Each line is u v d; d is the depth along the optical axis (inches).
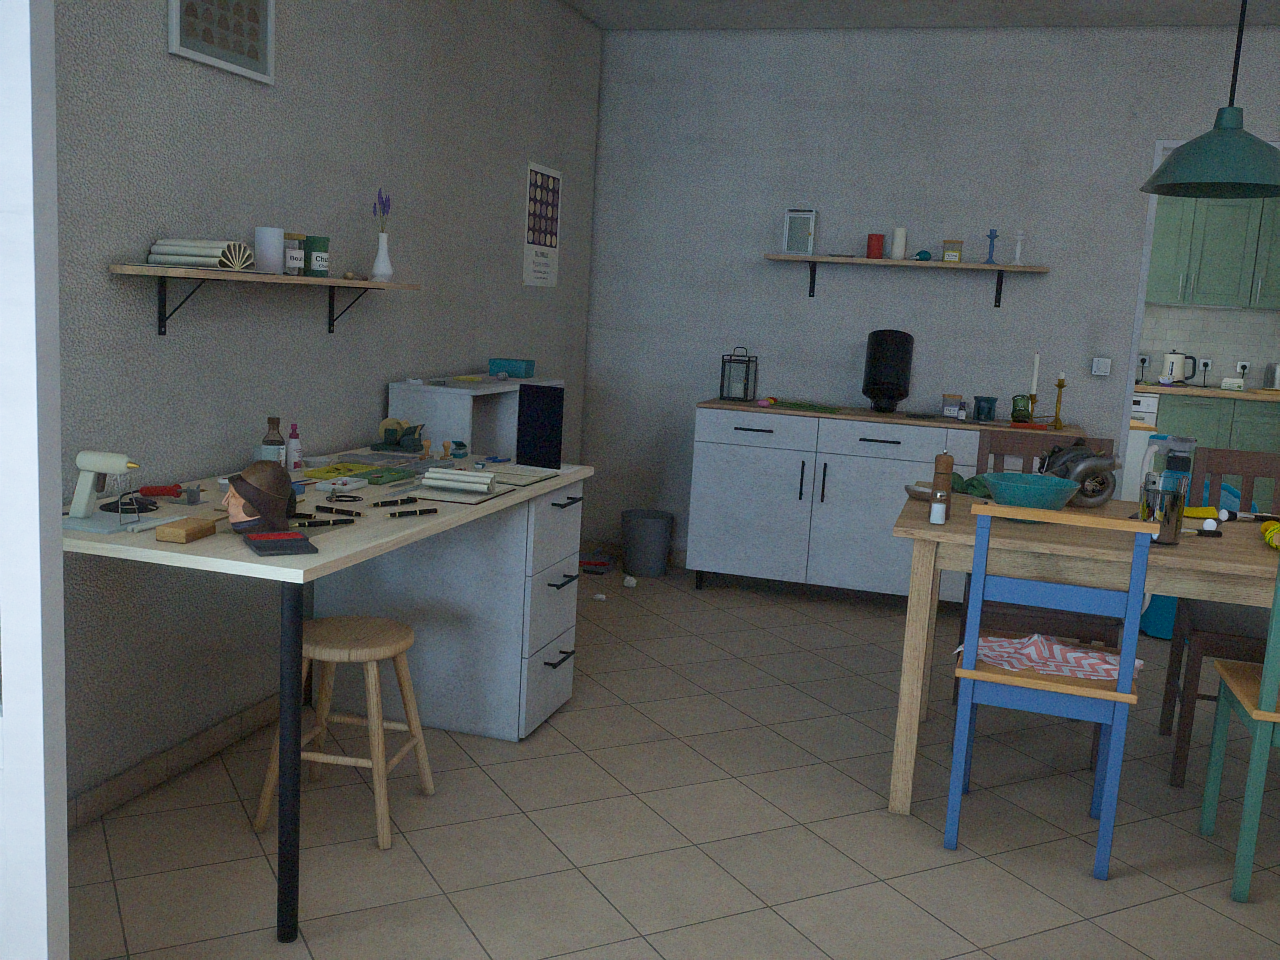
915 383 208.79
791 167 210.18
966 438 189.51
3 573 66.62
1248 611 137.89
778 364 215.37
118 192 103.07
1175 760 130.15
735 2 191.47
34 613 66.48
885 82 203.74
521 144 186.18
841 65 205.48
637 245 220.12
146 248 107.13
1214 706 159.58
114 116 101.72
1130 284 196.67
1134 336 197.52
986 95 199.34
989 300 203.42
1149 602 191.78
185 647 118.20
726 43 210.67
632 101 216.90
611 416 225.91
